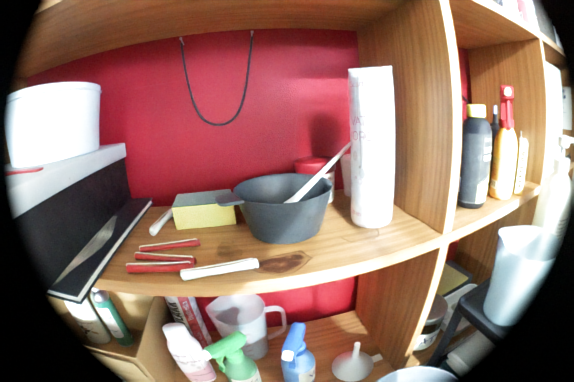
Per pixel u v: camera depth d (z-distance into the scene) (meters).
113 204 0.346
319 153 0.515
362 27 0.447
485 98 0.507
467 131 0.325
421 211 0.329
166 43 0.428
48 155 0.225
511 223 0.424
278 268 0.257
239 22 0.391
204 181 0.478
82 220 0.240
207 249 0.299
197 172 0.474
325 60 0.492
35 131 0.206
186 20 0.341
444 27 0.242
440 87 0.273
